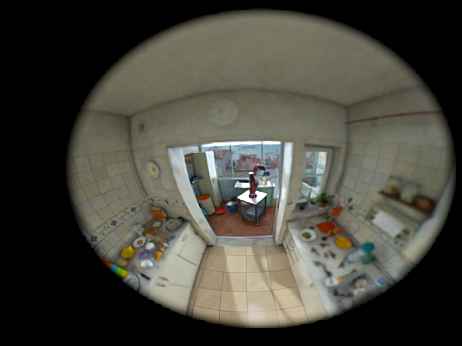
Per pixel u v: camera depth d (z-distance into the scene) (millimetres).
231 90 557
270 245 1265
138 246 304
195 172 2022
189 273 446
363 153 611
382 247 239
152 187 742
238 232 1575
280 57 229
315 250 562
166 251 418
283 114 663
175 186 767
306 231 812
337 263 366
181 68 210
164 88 323
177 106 540
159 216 786
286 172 900
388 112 291
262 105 626
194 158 1915
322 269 353
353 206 690
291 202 940
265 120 670
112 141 320
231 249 1148
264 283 550
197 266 638
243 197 1771
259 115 653
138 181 668
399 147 290
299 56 204
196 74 301
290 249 893
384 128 373
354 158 717
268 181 2587
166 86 312
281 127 698
